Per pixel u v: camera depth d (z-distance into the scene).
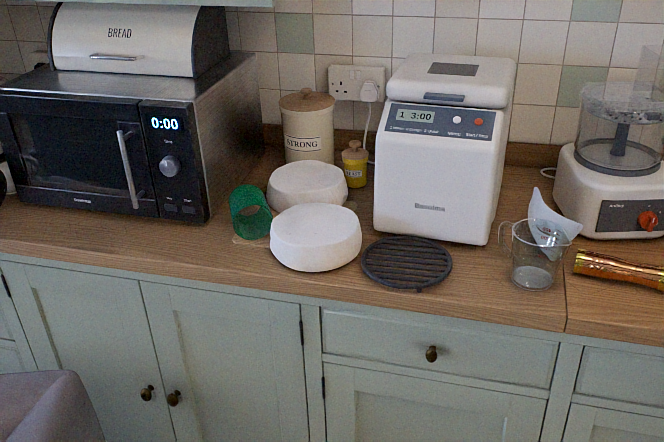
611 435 1.246
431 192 1.241
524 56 1.471
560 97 1.497
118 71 1.425
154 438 1.659
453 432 1.360
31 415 1.201
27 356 1.623
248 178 1.590
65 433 1.199
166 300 1.377
